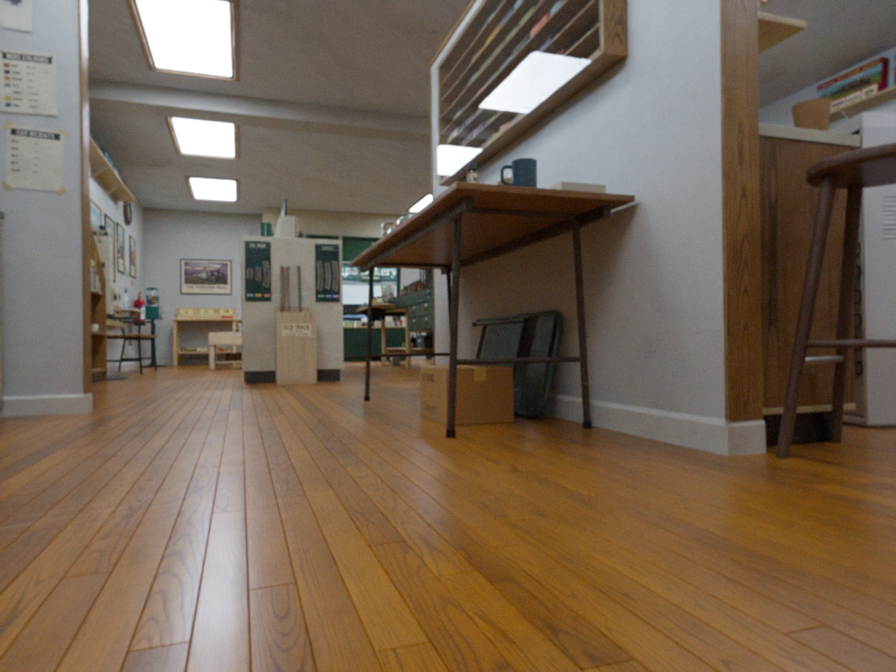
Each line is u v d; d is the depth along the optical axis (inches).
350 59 196.35
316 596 28.69
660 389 72.33
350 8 166.82
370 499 46.51
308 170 319.81
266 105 226.55
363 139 272.59
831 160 58.15
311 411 108.50
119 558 34.42
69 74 111.24
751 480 51.19
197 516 42.50
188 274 409.86
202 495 48.46
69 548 36.23
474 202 74.64
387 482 52.00
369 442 73.31
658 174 72.33
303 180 339.05
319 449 68.90
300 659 23.00
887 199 80.56
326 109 233.65
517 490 48.59
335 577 30.98
